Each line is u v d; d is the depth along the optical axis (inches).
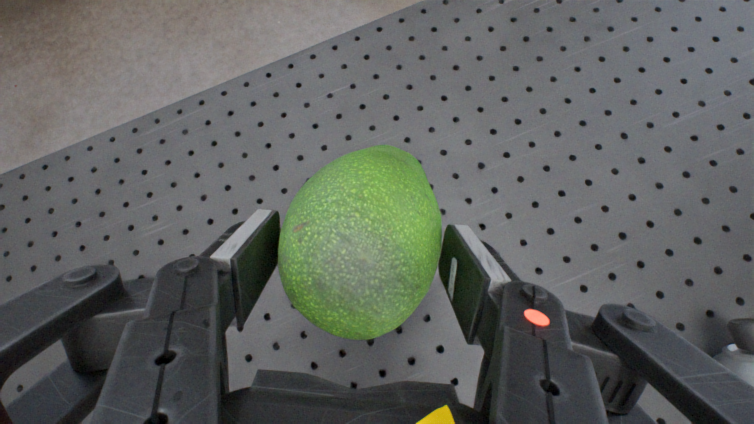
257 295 3.55
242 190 10.80
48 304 2.04
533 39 11.16
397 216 3.52
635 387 2.27
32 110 52.15
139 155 11.49
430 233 3.82
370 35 11.81
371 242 3.32
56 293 2.14
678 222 9.30
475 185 10.11
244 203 10.68
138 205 11.02
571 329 2.48
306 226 3.46
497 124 10.53
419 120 10.82
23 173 11.76
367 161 4.09
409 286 3.48
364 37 11.82
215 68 50.83
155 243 10.63
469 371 8.87
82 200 11.26
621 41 10.84
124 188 11.22
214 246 3.33
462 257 3.49
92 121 50.55
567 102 10.69
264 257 3.70
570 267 9.28
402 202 3.65
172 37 53.12
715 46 10.49
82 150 11.76
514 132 10.41
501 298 2.62
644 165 9.78
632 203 9.54
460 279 3.50
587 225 9.51
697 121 9.95
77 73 53.13
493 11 11.58
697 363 1.97
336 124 11.07
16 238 11.14
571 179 9.88
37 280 10.69
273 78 11.75
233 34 52.12
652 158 9.81
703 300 8.76
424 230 3.71
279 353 9.44
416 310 9.38
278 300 9.81
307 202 3.69
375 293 3.28
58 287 2.21
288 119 11.29
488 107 10.70
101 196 11.23
